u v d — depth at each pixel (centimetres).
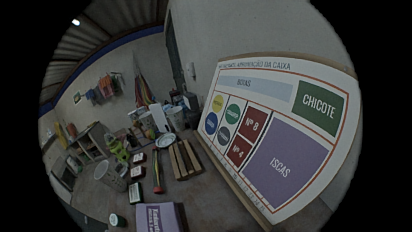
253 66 17.3
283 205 6.9
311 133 6.8
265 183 12.1
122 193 17.1
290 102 10.5
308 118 7.5
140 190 18.8
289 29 6.0
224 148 24.4
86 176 75.9
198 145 34.6
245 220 10.2
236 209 13.3
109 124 158.9
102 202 46.2
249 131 18.1
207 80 51.7
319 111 5.6
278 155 11.5
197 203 16.4
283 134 11.4
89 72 84.0
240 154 19.3
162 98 195.5
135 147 38.6
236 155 20.3
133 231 6.8
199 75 59.2
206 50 38.7
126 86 149.2
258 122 16.3
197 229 10.3
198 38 39.1
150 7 54.2
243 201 13.6
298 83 8.7
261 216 8.9
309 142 6.9
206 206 15.5
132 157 32.6
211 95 33.0
